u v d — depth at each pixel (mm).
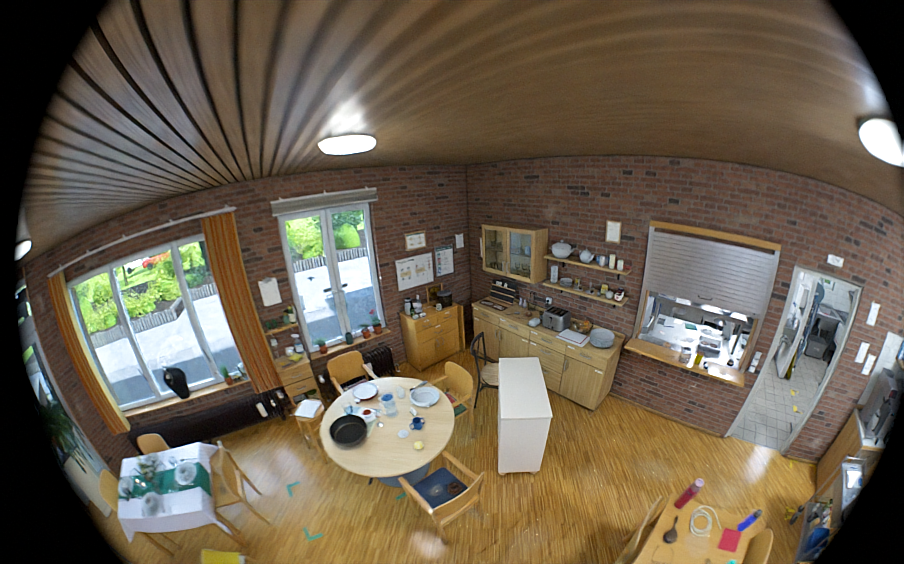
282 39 331
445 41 500
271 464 2034
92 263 927
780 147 706
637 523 1392
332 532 1470
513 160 3459
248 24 238
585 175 2777
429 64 606
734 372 1785
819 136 338
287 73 483
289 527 1390
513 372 2431
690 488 928
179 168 913
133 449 1105
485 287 4488
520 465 2099
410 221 3729
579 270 3137
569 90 799
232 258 2118
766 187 1358
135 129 309
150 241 1542
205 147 794
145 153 494
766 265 1482
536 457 2050
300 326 2952
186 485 897
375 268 3631
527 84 774
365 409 2145
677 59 411
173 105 348
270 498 1626
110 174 411
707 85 484
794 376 2099
